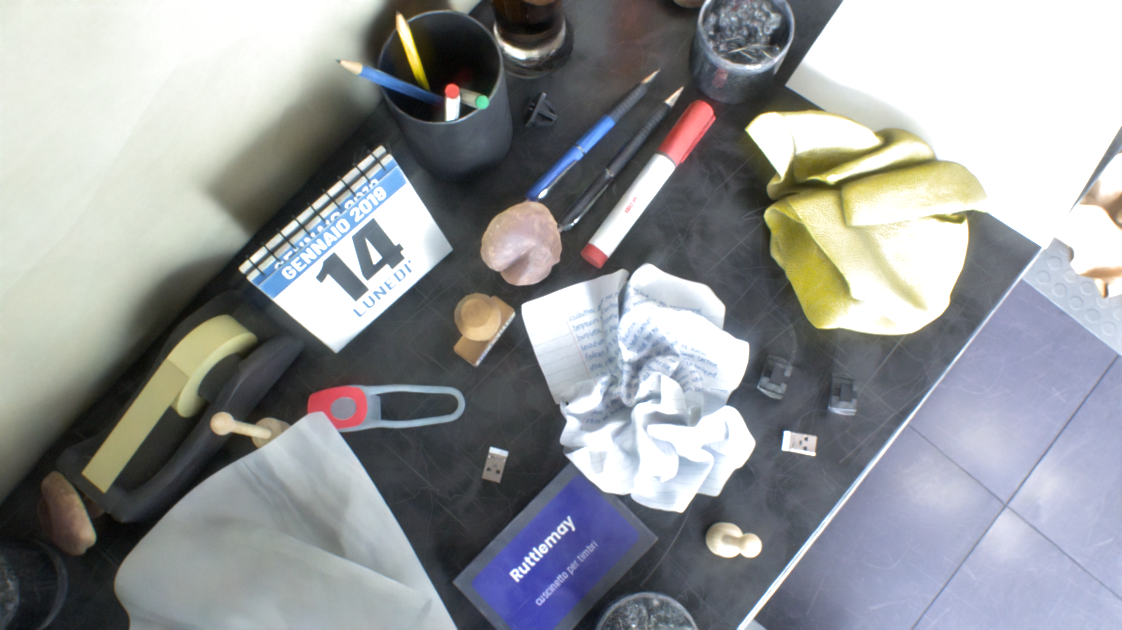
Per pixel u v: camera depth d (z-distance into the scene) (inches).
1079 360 59.80
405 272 24.11
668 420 23.01
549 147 25.68
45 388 22.10
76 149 17.39
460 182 25.51
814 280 23.47
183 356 21.76
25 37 14.67
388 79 21.56
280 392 24.41
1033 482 58.29
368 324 24.65
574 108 25.90
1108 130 25.52
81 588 23.47
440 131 22.02
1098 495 58.06
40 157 16.76
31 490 23.98
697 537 23.50
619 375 24.30
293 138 23.55
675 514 23.63
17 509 23.89
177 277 23.59
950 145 25.51
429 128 21.90
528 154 25.64
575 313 24.61
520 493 23.79
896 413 24.06
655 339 24.05
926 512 58.02
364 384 24.42
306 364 24.55
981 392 59.48
